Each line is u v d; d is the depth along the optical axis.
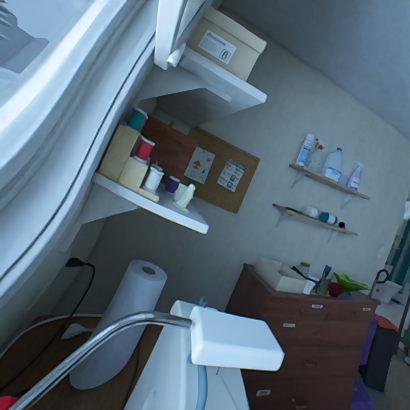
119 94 0.338
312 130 1.996
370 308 1.551
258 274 1.440
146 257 1.292
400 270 4.990
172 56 0.320
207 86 0.600
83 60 0.266
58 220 0.273
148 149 0.461
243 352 0.269
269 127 1.825
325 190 1.991
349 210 2.086
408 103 1.972
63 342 0.563
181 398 0.289
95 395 0.501
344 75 1.994
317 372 1.281
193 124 1.353
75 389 0.502
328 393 1.300
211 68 0.521
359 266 2.078
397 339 1.909
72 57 0.258
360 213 2.142
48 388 0.224
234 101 0.650
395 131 2.475
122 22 0.327
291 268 1.661
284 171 1.840
